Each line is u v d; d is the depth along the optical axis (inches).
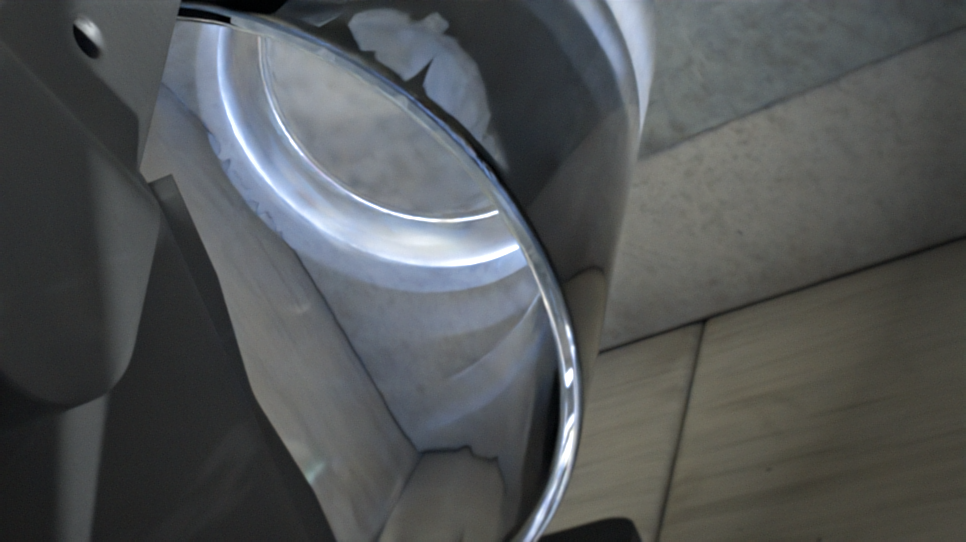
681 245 12.42
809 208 11.71
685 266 12.49
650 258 12.62
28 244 2.02
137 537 2.45
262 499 2.88
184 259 3.11
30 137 2.15
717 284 12.42
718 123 11.72
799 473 9.63
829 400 10.24
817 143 11.44
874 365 10.31
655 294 12.76
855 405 9.98
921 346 10.17
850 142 11.31
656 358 12.55
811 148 11.48
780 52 11.22
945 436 9.04
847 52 10.97
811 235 11.80
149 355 2.74
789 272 12.04
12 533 2.17
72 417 2.44
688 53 11.59
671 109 11.87
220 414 2.88
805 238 11.84
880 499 8.85
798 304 11.89
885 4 10.68
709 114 11.73
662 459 10.90
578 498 11.10
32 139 2.15
